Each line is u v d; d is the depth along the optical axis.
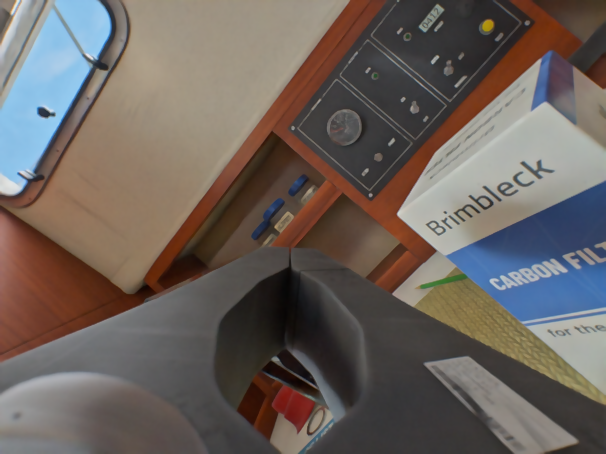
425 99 0.454
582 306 0.119
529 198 0.106
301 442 0.393
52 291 0.490
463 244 0.134
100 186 0.545
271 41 0.475
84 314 0.497
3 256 0.480
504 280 0.134
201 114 0.507
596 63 0.411
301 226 0.520
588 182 0.093
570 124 0.087
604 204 0.094
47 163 0.528
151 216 0.558
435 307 0.353
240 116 0.507
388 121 0.467
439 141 0.461
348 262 0.693
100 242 0.574
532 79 0.118
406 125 0.463
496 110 0.131
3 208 0.551
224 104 0.502
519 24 0.419
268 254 0.087
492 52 0.430
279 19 0.467
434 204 0.130
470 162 0.110
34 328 0.428
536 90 0.102
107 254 0.581
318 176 0.679
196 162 0.529
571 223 0.103
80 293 0.522
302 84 0.486
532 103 0.095
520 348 0.216
